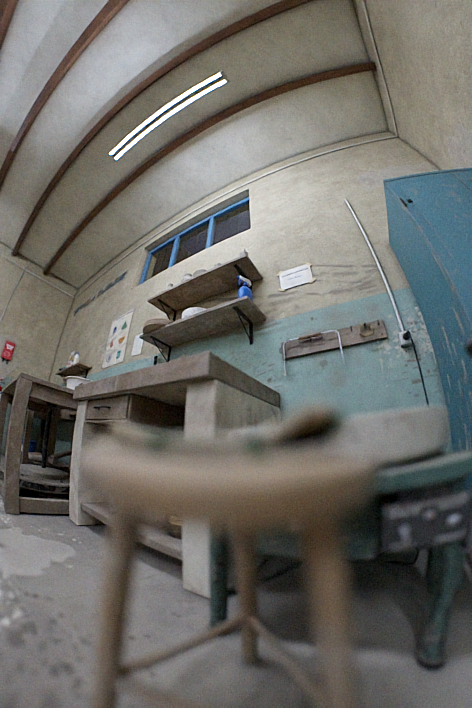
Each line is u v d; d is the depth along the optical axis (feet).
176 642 0.835
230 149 6.472
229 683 0.487
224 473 0.341
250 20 2.002
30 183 6.007
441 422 1.076
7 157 4.210
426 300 2.758
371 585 1.423
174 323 4.890
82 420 3.588
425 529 0.739
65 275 11.918
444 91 1.553
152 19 1.825
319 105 4.625
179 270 7.052
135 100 4.292
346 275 4.114
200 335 5.355
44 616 0.654
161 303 5.977
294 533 1.389
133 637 0.790
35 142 4.436
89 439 3.581
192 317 4.659
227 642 0.888
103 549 2.253
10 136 3.675
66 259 10.743
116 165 6.540
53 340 11.361
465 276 1.721
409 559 1.676
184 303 6.008
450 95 1.505
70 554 1.812
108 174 6.827
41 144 4.632
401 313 3.343
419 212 2.212
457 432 2.158
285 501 0.330
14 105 2.718
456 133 2.090
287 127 5.574
